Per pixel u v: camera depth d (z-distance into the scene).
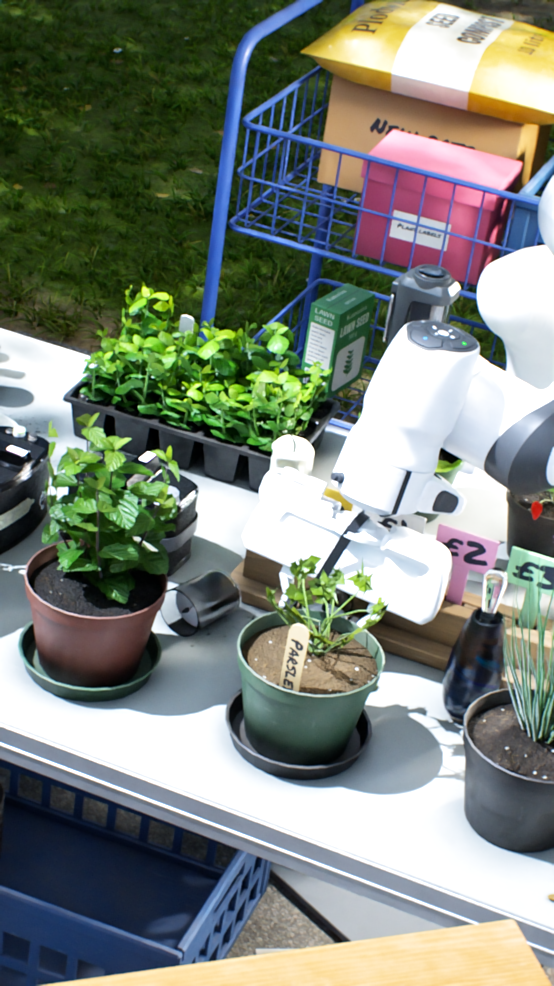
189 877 2.570
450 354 1.741
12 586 1.929
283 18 2.929
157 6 5.702
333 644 1.724
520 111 2.929
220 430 2.120
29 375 2.302
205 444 2.126
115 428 2.162
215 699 1.814
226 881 2.310
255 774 1.729
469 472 2.493
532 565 1.846
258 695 1.698
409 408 1.751
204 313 3.073
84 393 2.150
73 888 2.526
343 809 1.703
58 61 5.202
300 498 1.829
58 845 2.592
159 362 2.118
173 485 1.961
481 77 2.932
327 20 5.784
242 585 1.951
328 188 3.158
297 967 1.151
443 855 1.667
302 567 1.749
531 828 1.657
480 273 2.909
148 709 1.789
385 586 1.828
